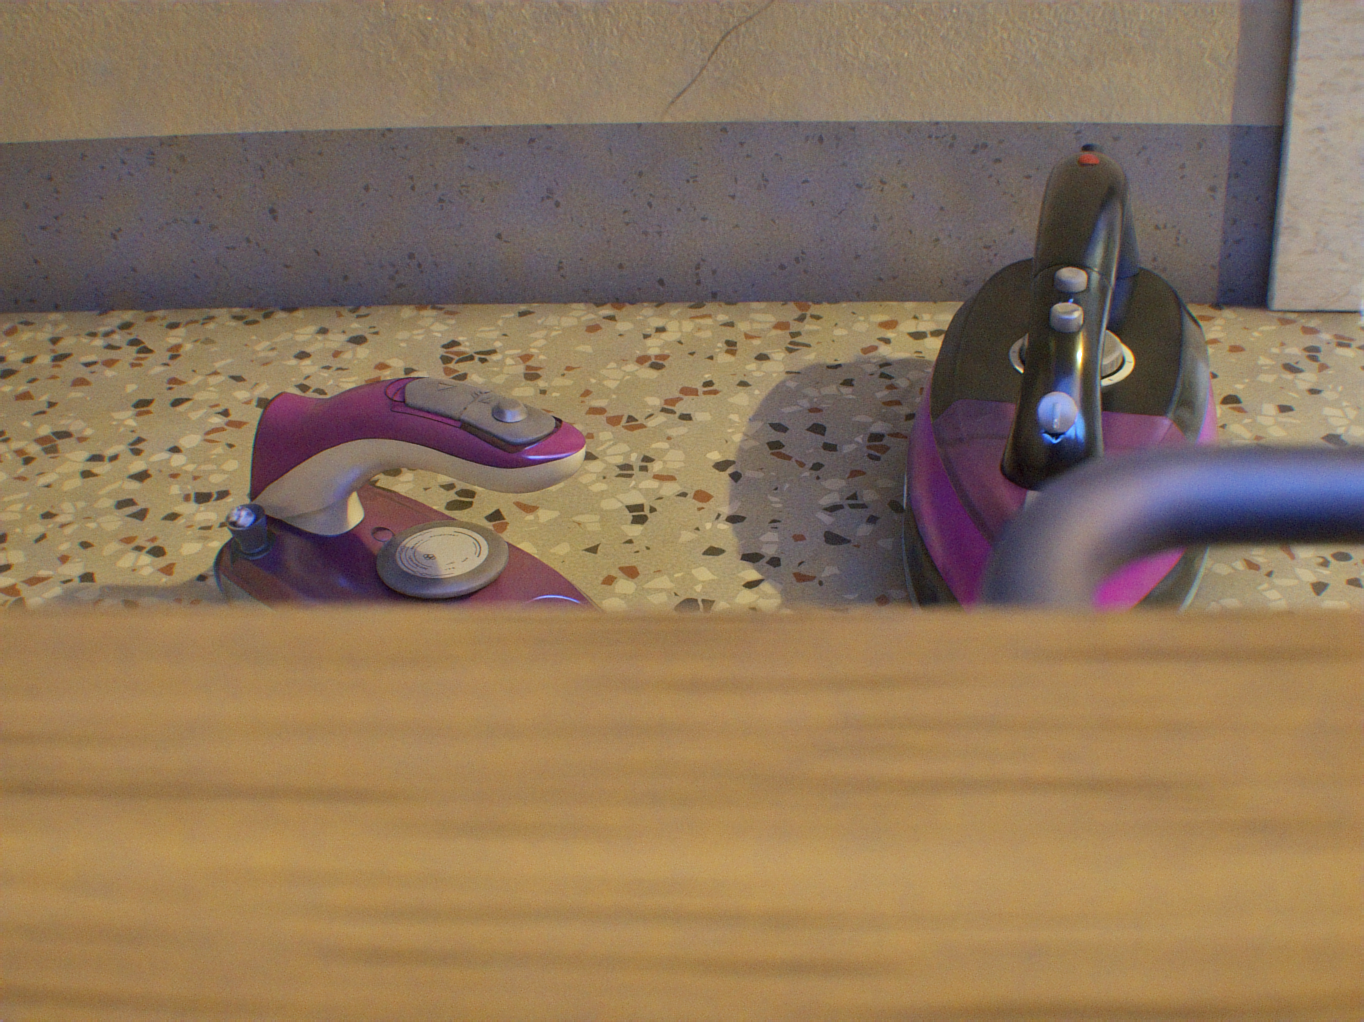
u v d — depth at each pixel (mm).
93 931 117
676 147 1274
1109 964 113
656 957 115
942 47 1232
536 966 114
